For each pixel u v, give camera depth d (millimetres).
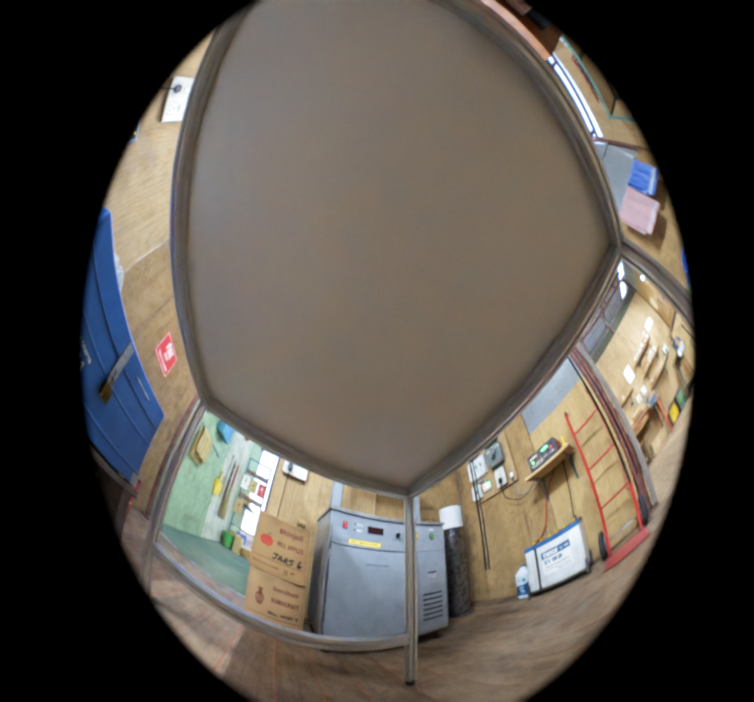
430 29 82
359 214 257
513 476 1440
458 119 171
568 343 315
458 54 104
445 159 208
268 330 366
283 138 182
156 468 514
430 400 460
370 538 870
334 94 154
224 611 145
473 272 296
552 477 1065
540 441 1324
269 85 121
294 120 169
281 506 1128
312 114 168
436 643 475
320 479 1449
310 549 1035
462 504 1936
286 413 516
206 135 129
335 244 281
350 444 580
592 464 736
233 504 2320
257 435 584
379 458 623
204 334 372
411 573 521
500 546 1224
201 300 318
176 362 798
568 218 210
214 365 432
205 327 360
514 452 1571
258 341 382
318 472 641
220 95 92
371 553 803
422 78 140
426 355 390
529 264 275
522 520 1158
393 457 616
